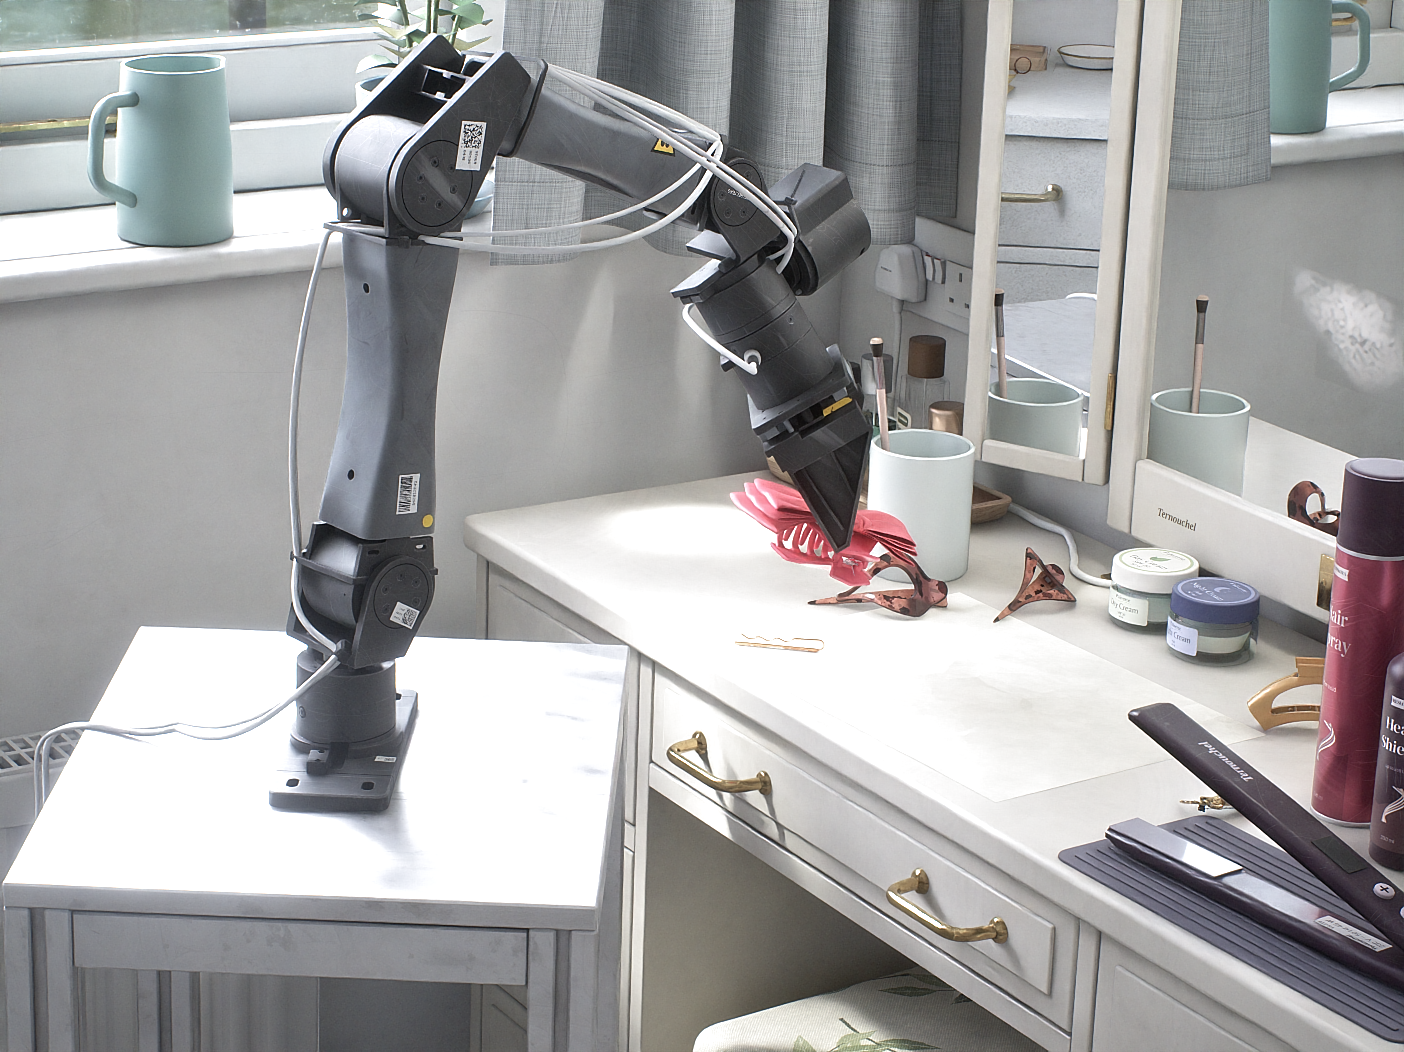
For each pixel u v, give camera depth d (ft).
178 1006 8.024
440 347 6.915
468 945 6.497
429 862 6.632
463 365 9.190
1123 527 8.494
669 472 9.656
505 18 8.350
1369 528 6.841
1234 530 8.127
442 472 9.251
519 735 7.289
